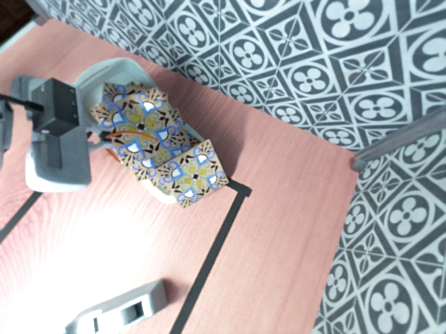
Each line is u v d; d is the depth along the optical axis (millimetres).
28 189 559
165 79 694
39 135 293
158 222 537
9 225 527
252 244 524
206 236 528
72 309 469
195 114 650
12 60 708
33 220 532
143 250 514
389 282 339
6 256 503
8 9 1777
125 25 614
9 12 1791
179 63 649
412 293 297
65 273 493
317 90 481
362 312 361
